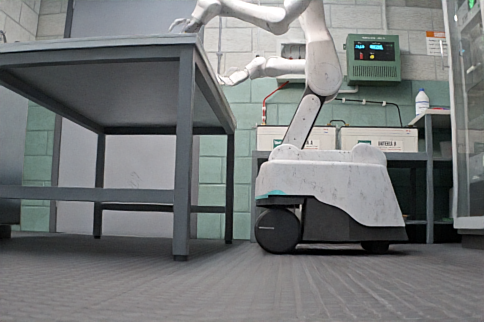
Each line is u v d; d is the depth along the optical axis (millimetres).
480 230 2201
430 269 1298
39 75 1931
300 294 849
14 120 2447
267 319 618
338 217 1954
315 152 2161
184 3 3822
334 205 1963
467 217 2339
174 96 2283
